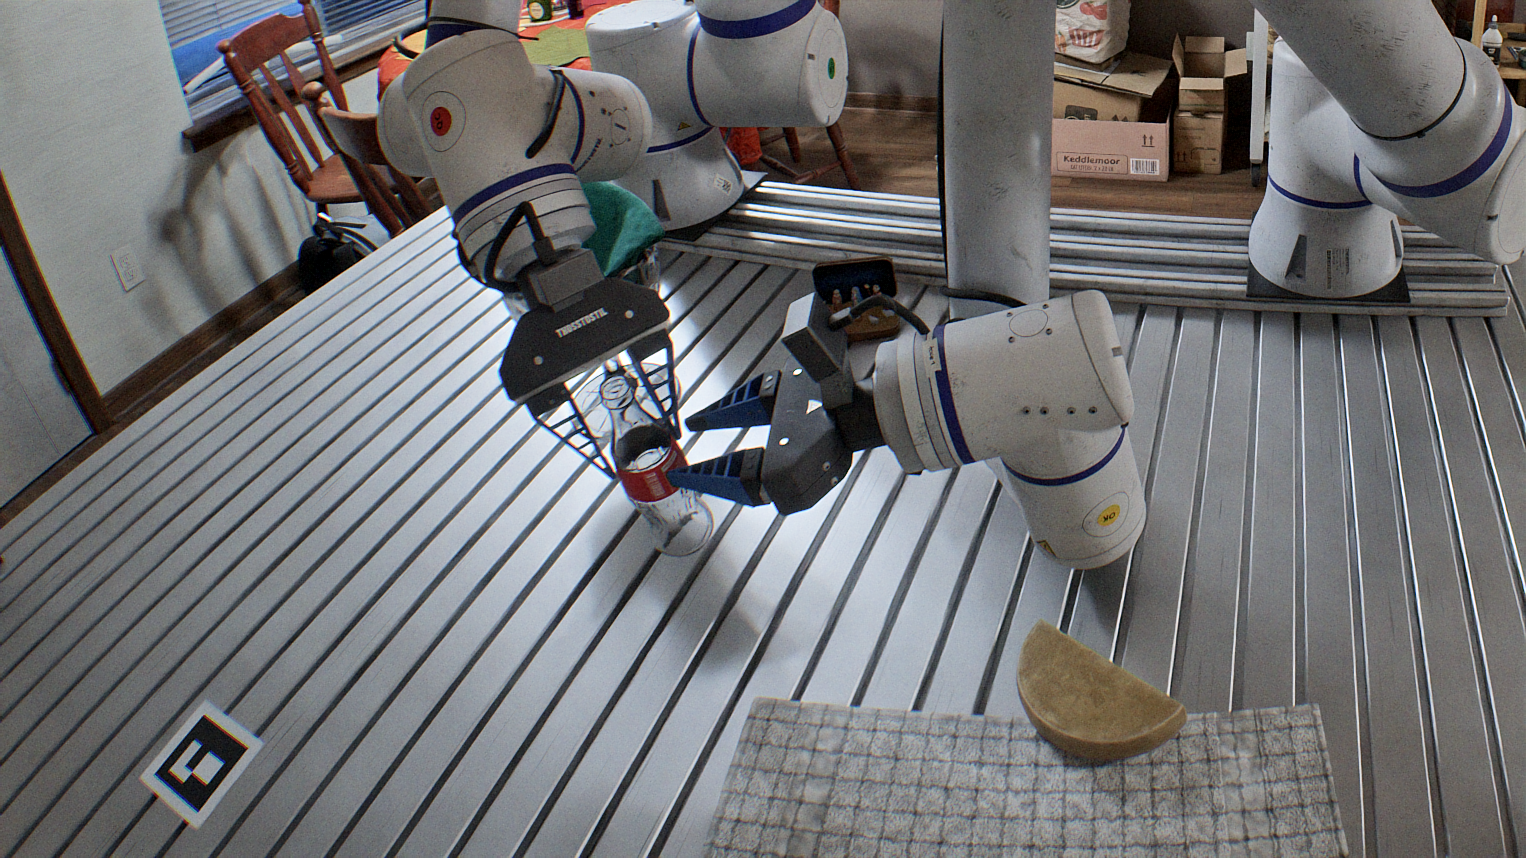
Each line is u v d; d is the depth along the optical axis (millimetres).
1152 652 578
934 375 527
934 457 520
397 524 548
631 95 679
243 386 629
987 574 637
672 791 410
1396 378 899
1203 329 978
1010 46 604
